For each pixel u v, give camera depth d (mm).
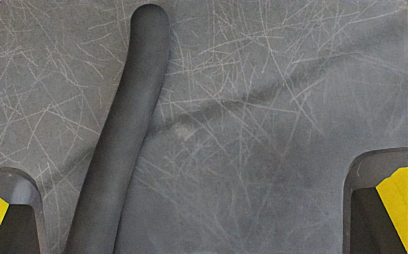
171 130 376
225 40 374
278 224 377
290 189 376
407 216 117
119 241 380
